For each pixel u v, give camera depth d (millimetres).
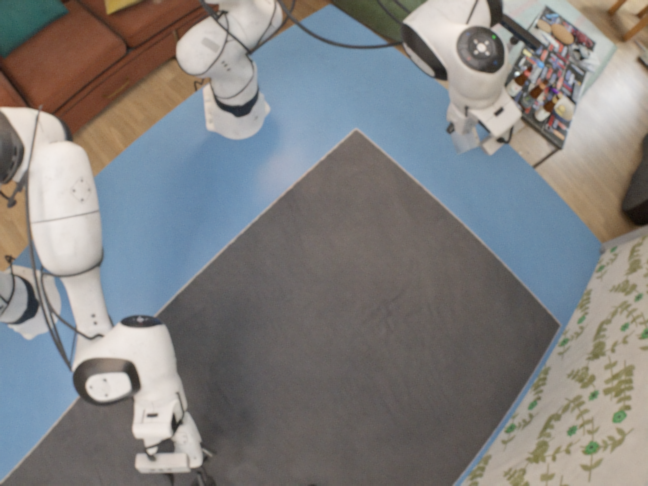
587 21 2723
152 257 920
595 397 687
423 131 1109
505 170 1113
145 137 1000
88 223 485
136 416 551
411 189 1051
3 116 397
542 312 1007
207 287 918
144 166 978
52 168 440
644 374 604
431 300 976
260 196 994
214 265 933
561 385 831
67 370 819
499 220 1064
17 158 410
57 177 444
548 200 1109
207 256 938
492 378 941
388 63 1164
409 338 944
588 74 2501
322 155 1045
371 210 1020
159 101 1956
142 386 557
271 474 819
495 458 835
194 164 995
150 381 559
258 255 953
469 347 956
